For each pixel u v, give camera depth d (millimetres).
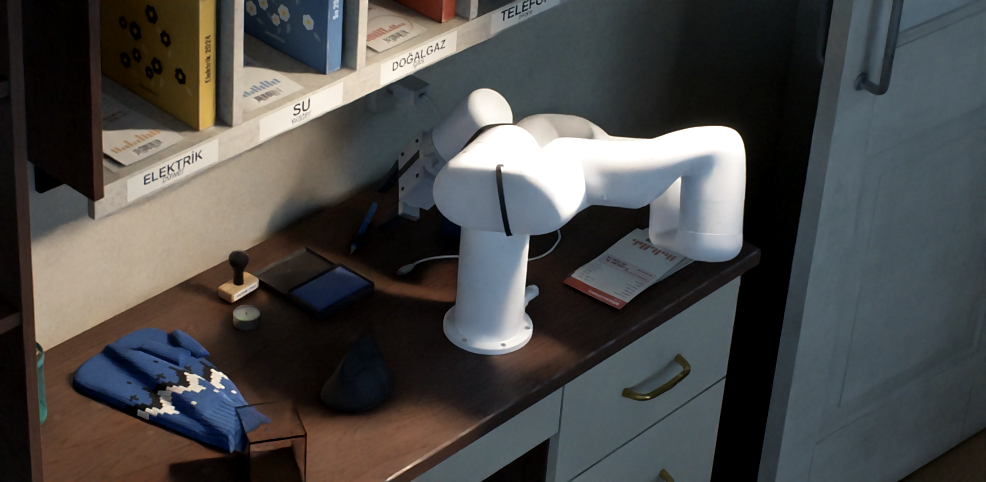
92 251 3179
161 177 2861
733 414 4425
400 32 3166
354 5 3029
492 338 3223
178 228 3298
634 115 4112
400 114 3588
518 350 3233
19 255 2595
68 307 3187
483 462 3177
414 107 3608
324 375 3152
